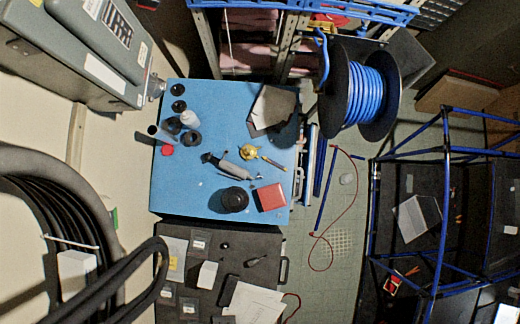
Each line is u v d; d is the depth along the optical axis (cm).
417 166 188.0
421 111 204.0
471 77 154.6
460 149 106.3
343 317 194.0
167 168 101.5
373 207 187.5
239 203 87.5
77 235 38.3
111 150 69.9
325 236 199.6
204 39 79.5
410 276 181.3
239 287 100.9
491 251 109.6
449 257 182.0
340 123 69.2
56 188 28.8
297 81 173.5
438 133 205.5
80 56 33.1
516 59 110.5
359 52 79.6
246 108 103.2
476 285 101.6
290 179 101.2
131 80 50.7
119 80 47.0
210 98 103.5
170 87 104.0
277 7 58.4
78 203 31.4
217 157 101.8
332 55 75.4
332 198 201.7
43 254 40.2
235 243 102.3
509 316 91.8
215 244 102.3
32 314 33.2
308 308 195.0
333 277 197.0
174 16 111.4
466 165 185.8
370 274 181.9
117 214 74.2
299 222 200.5
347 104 63.4
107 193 68.3
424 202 173.9
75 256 35.7
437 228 166.9
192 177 101.3
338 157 204.1
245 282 101.1
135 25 45.6
